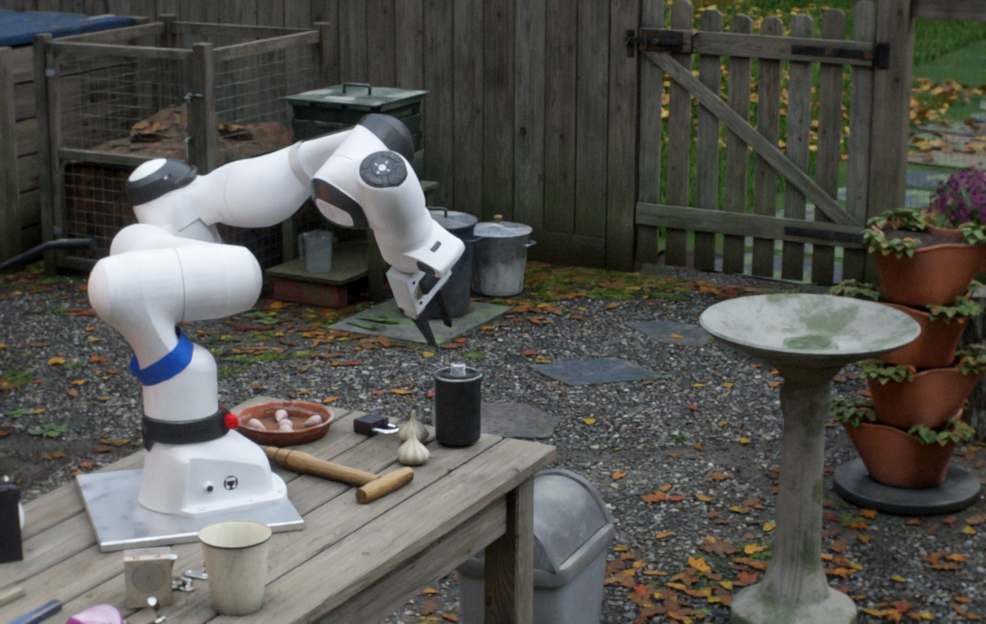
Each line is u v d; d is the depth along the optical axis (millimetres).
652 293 7334
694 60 14416
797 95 7168
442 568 2842
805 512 4186
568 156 7677
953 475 5166
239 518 2684
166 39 8105
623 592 4483
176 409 2674
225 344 6623
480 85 7796
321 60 7743
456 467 2956
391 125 2734
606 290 7411
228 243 7395
